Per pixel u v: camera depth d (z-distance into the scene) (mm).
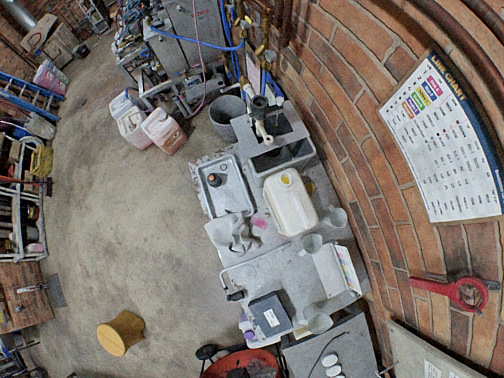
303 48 496
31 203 1656
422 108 226
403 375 352
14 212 1183
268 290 672
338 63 392
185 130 1780
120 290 1473
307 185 732
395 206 406
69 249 1570
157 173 1700
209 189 758
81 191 1710
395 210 410
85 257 1548
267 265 693
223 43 1149
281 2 338
